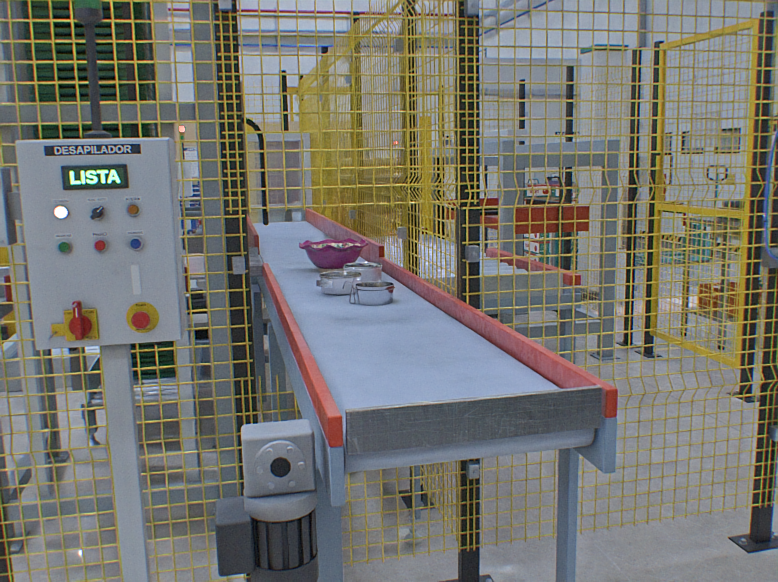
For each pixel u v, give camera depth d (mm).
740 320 4134
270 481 1123
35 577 2462
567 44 14772
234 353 2053
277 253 3504
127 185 1615
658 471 3208
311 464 1141
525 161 4689
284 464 1119
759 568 2426
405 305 2178
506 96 12344
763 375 2489
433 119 12027
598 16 13507
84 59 2631
